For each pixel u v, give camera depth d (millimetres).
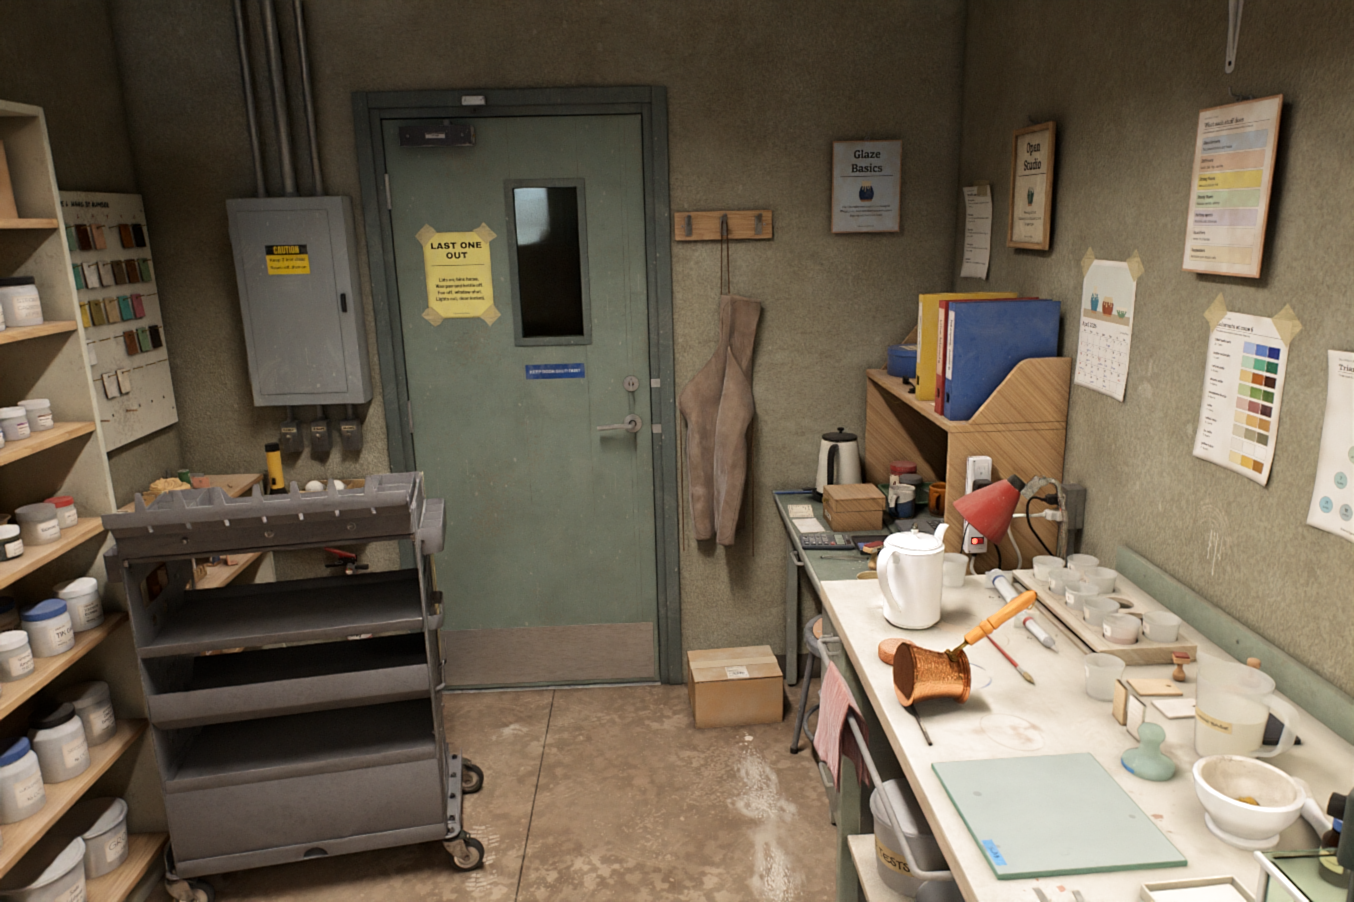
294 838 2350
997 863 1136
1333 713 1413
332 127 2933
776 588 3382
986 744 1405
